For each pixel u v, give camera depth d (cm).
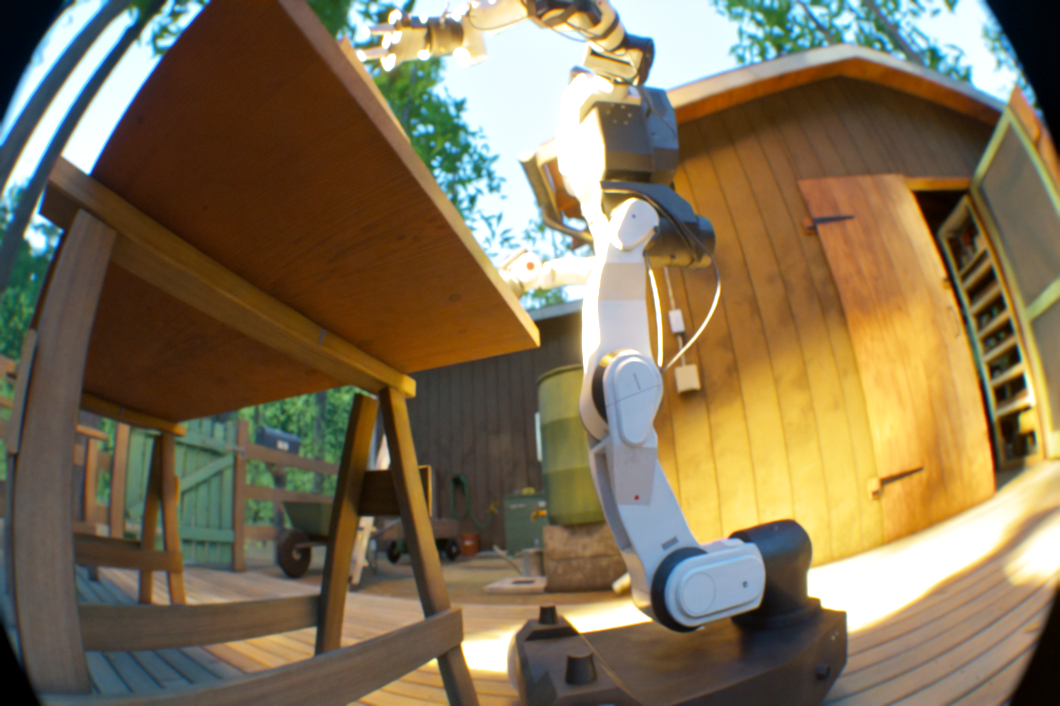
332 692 38.4
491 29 63.4
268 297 56.1
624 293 79.3
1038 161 76.8
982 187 150.2
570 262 118.3
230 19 19.3
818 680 46.1
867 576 112.7
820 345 183.2
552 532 238.5
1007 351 160.5
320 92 28.4
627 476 67.3
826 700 50.4
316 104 29.4
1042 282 101.4
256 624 60.5
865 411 166.1
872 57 177.1
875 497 153.4
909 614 65.9
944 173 168.6
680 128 244.9
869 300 175.7
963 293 206.6
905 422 153.7
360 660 44.8
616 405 68.3
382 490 87.2
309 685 35.5
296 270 52.2
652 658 61.5
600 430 76.5
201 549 225.4
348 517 84.1
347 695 40.5
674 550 65.9
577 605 188.7
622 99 88.1
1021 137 85.7
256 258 47.9
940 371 149.9
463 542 525.0
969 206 175.1
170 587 99.1
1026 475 112.1
